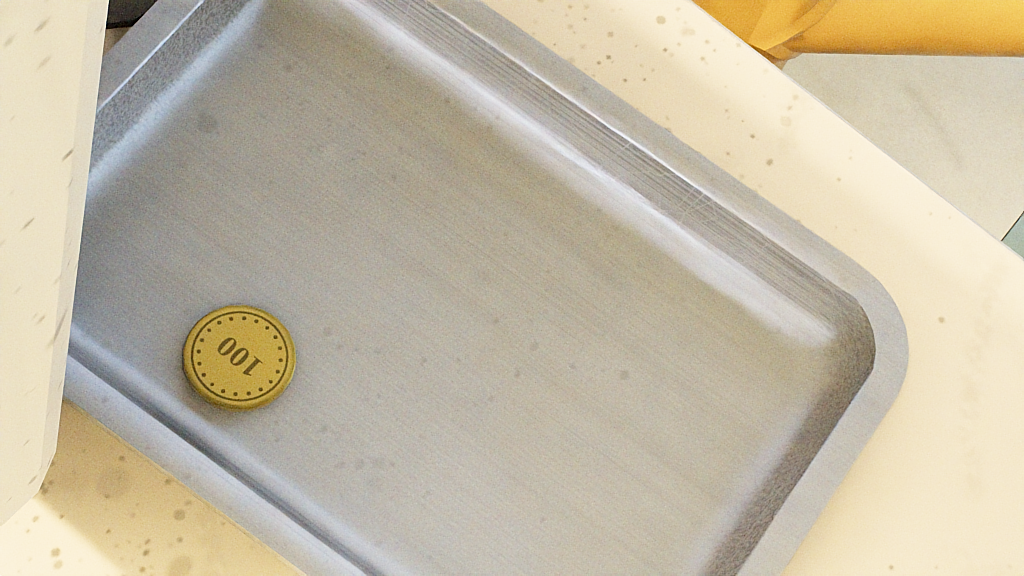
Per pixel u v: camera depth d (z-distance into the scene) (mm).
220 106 515
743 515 490
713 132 539
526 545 482
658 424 500
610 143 513
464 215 514
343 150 515
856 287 503
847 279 503
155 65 500
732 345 512
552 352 503
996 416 519
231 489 456
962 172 1630
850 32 1216
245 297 495
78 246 262
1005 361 526
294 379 489
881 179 542
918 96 1652
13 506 311
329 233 506
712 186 507
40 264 246
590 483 491
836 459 483
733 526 489
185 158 507
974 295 532
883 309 501
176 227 499
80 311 487
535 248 513
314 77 522
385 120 521
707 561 484
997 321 530
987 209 1621
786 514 476
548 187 521
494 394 496
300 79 521
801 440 498
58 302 262
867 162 543
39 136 218
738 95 545
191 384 481
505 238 513
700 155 510
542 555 482
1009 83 1672
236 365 484
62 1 199
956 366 523
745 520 488
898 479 508
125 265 493
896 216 538
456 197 515
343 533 475
